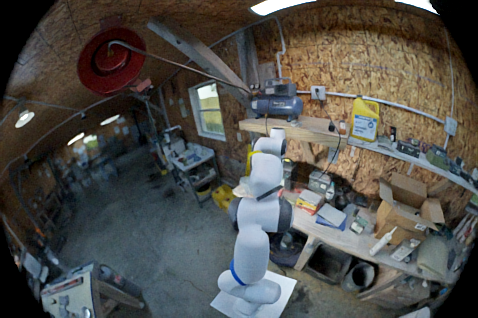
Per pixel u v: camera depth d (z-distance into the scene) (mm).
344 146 652
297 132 847
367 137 644
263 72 1159
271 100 1028
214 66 924
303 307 842
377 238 579
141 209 2547
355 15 360
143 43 482
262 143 692
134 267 1343
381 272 643
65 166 3550
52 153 2713
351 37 504
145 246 1725
